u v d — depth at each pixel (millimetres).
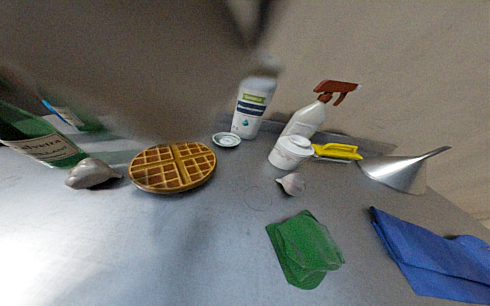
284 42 324
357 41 302
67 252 148
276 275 162
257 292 147
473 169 538
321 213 248
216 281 149
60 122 352
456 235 251
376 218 251
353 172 386
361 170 403
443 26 265
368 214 265
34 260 139
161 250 163
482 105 360
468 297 173
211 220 204
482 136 426
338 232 222
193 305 132
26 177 212
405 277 183
